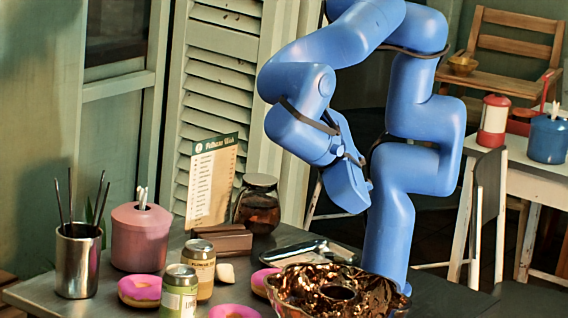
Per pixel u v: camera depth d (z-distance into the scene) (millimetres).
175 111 3620
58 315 2307
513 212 5205
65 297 2377
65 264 2351
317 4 3522
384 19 2205
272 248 2718
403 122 2421
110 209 3641
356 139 6091
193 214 2705
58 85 3203
